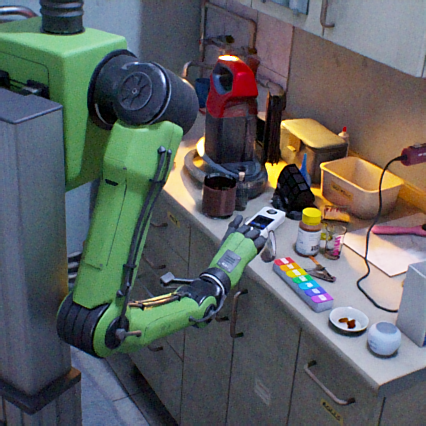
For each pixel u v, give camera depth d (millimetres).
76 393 1232
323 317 1545
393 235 1864
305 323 1545
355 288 1650
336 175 1963
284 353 1680
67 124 1068
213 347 1994
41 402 1157
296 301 1590
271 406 1778
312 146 2070
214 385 2034
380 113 2102
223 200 1862
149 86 1032
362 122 2176
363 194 1901
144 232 1089
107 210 1061
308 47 2331
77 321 1075
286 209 1943
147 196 1055
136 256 1081
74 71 1045
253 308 1765
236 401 1935
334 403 1543
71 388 1215
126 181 1048
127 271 1070
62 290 1137
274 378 1741
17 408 1167
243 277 1779
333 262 1743
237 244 1435
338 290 1639
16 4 2457
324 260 1748
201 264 1964
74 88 1055
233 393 1942
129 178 1046
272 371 1743
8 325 1124
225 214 1885
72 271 3042
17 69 1078
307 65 2352
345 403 1467
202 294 1341
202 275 1396
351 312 1545
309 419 1640
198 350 2082
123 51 1115
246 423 1909
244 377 1871
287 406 1713
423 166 1996
